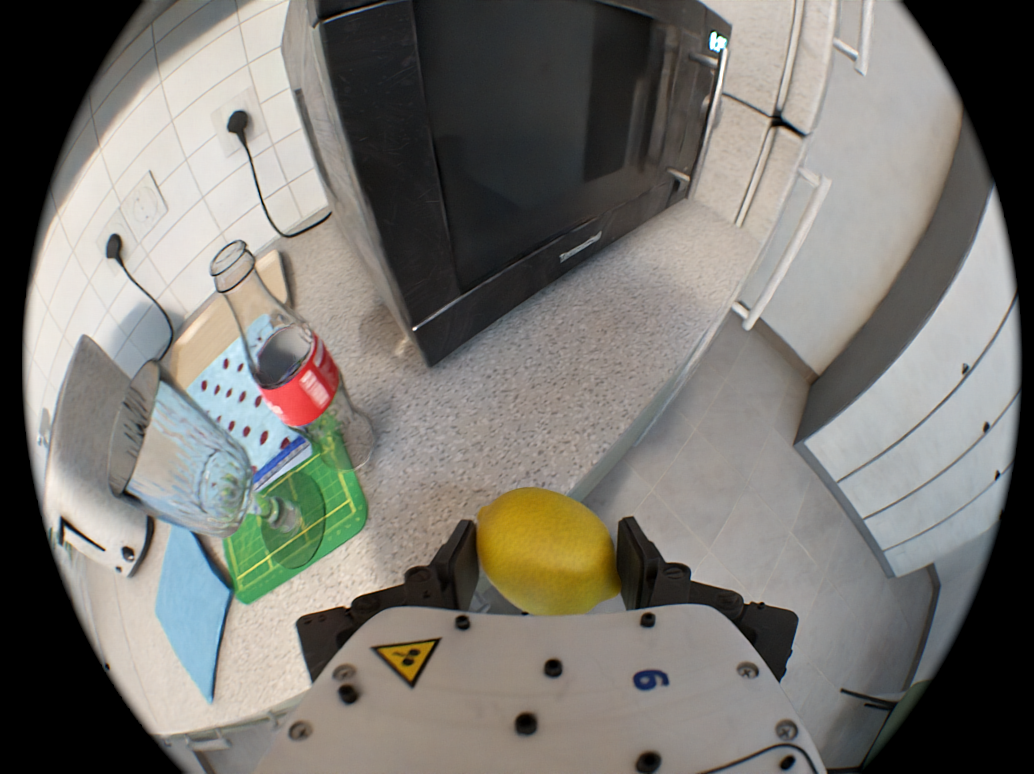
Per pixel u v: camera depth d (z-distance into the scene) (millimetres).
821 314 1041
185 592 118
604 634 54
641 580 92
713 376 1298
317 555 176
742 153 343
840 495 860
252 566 161
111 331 182
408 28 86
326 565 175
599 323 290
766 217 367
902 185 385
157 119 119
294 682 117
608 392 251
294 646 135
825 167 705
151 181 165
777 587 764
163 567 121
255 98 246
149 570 115
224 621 126
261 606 146
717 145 370
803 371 1250
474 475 217
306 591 162
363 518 195
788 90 220
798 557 806
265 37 190
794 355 1271
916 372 406
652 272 331
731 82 283
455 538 114
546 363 267
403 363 270
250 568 160
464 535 119
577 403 246
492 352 275
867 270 722
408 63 99
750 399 1223
